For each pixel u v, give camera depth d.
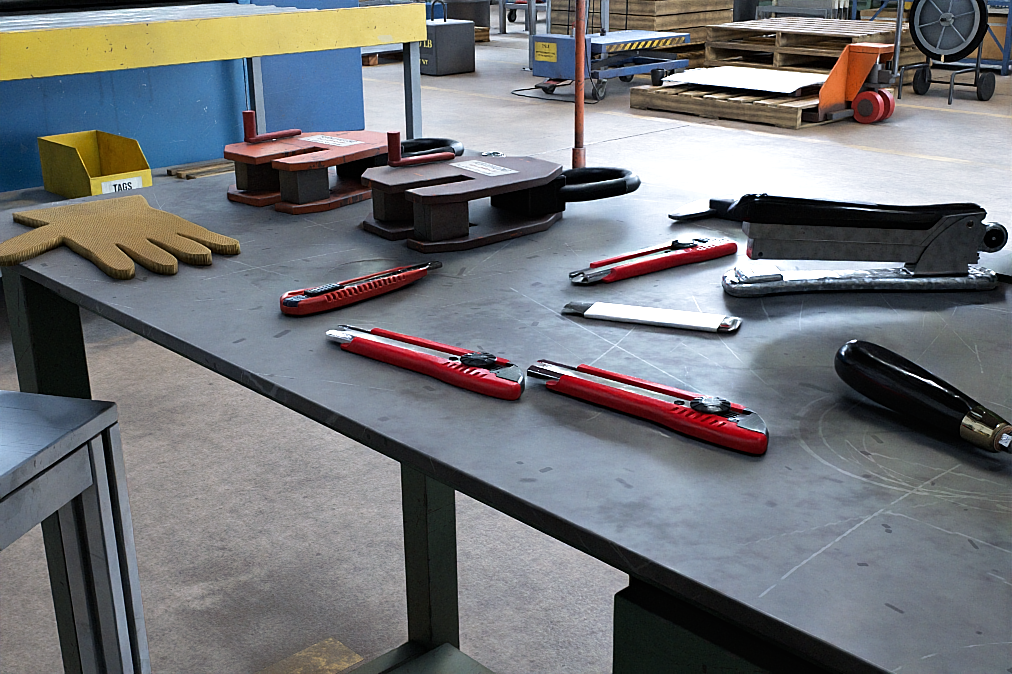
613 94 8.013
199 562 2.206
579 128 4.080
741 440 0.596
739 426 0.606
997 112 7.099
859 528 0.524
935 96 7.753
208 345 0.761
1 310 3.666
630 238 1.003
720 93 7.102
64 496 0.896
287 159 1.099
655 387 0.657
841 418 0.639
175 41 3.266
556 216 1.057
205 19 3.312
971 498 0.550
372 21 3.696
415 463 0.610
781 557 0.501
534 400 0.668
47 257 0.967
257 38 3.436
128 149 4.008
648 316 0.795
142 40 3.201
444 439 0.619
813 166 5.631
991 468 0.579
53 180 4.009
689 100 7.090
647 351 0.741
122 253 0.945
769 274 0.845
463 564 2.189
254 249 0.983
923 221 0.836
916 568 0.491
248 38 3.417
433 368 0.700
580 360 0.727
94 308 0.862
